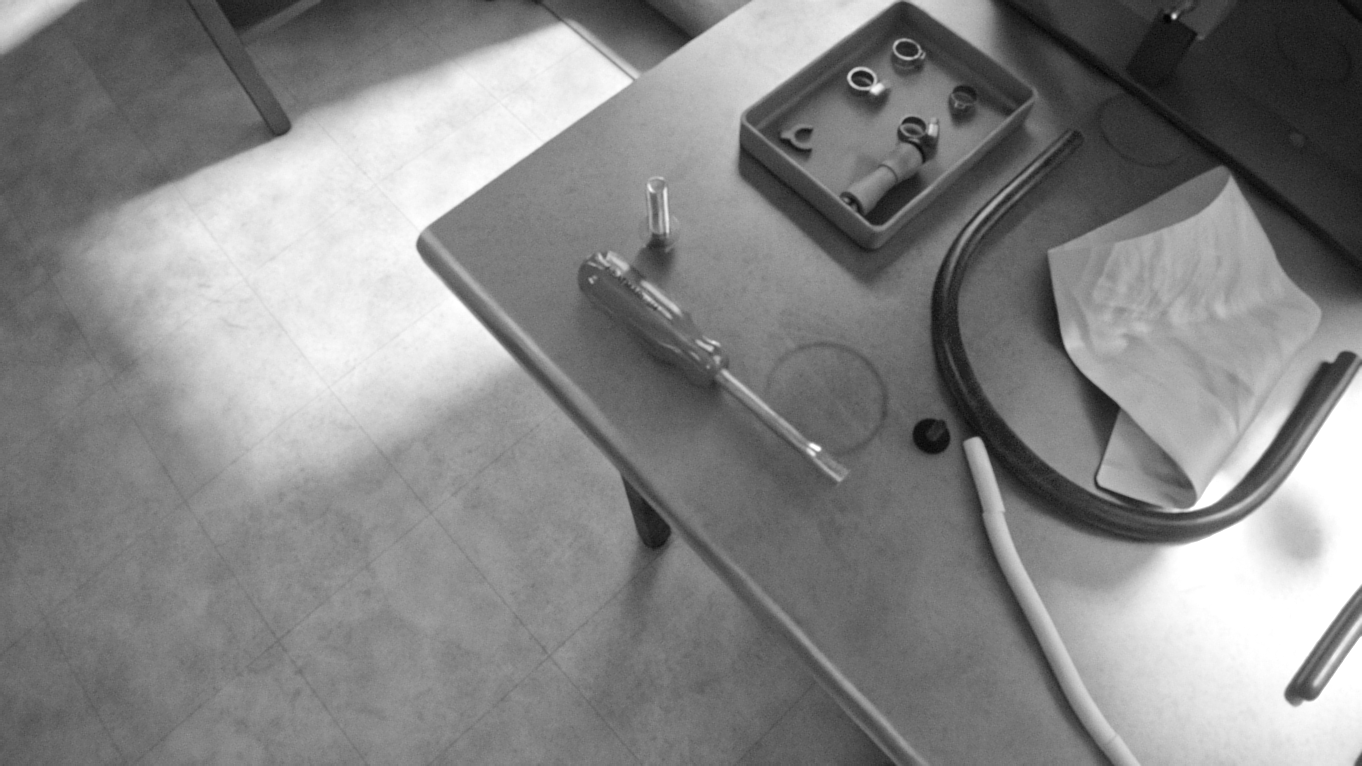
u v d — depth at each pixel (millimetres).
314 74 1666
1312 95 501
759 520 387
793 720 1183
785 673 1209
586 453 1342
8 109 1645
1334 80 508
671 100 488
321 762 1150
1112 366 416
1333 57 517
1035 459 386
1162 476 391
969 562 380
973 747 348
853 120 479
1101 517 377
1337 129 490
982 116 482
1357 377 420
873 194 438
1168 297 414
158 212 1529
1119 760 337
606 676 1205
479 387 1387
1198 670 360
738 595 391
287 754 1153
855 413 409
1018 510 390
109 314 1439
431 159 1576
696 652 1220
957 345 409
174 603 1236
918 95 488
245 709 1176
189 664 1199
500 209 456
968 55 486
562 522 1296
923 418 409
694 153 473
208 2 1287
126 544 1271
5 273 1475
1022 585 367
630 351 422
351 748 1159
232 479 1318
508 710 1185
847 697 362
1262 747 346
